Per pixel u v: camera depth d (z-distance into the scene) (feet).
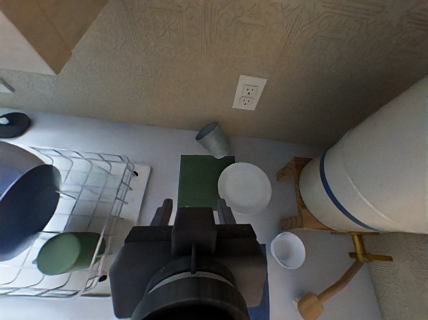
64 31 0.294
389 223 0.864
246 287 0.405
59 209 1.536
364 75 1.283
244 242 0.450
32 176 1.064
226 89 1.490
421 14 0.935
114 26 1.095
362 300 1.510
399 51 1.114
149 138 1.969
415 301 1.267
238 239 0.461
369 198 0.854
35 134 1.832
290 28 1.038
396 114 0.724
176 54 1.235
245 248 0.428
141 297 0.372
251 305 0.424
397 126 0.704
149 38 1.147
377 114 0.849
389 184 0.750
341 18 0.976
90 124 1.960
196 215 0.440
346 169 0.945
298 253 1.501
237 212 1.650
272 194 1.844
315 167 1.248
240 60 1.243
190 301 0.265
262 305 1.396
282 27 1.037
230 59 1.242
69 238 1.123
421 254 1.261
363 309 1.481
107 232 1.501
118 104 1.760
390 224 0.867
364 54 1.146
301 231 1.709
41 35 0.257
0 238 0.933
